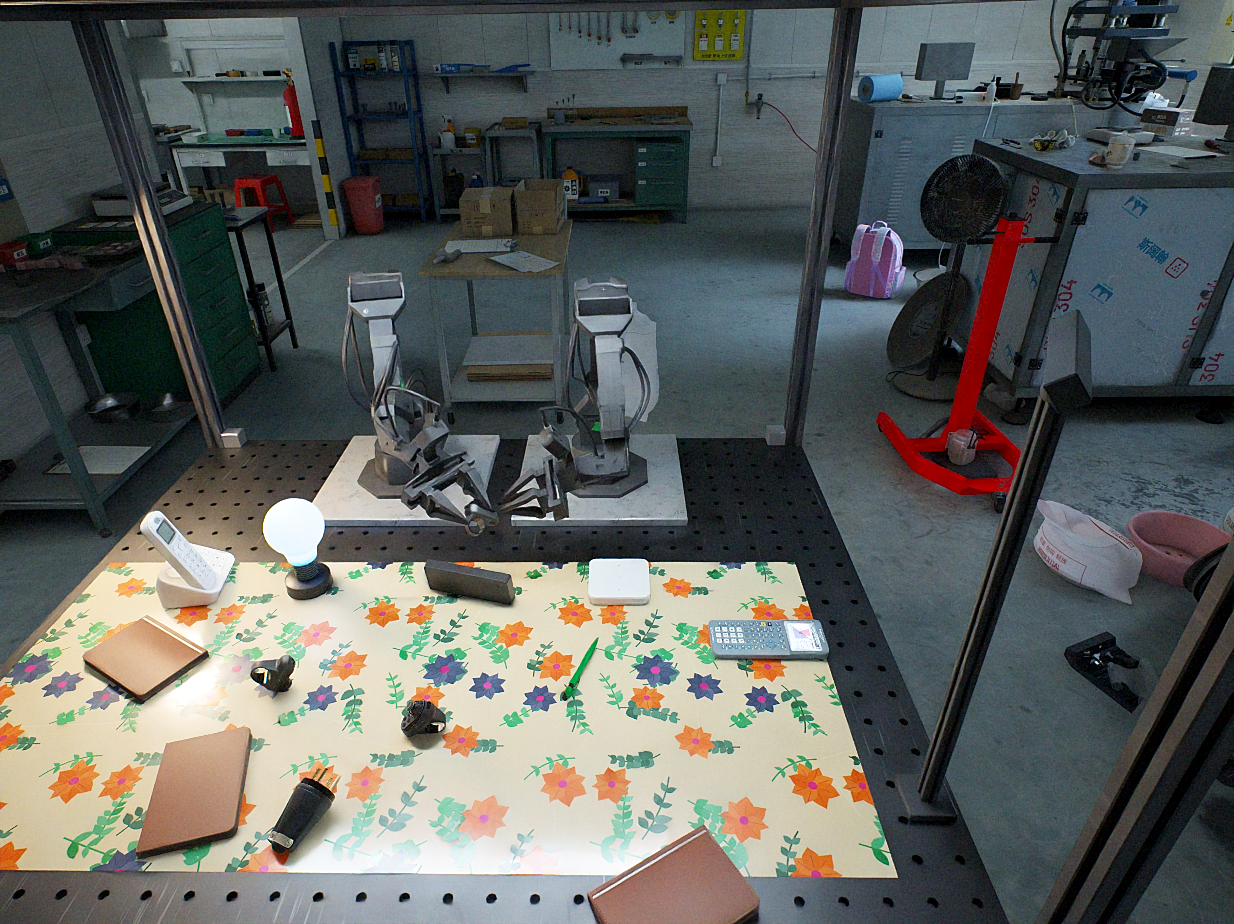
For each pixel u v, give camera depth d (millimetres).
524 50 6726
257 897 877
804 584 1345
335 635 1249
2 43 2962
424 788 998
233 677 1172
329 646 1227
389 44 6696
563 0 1334
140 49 6764
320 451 1787
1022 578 2520
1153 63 4654
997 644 2259
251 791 998
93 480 2844
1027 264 3240
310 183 7334
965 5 6506
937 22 6573
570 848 923
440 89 6896
